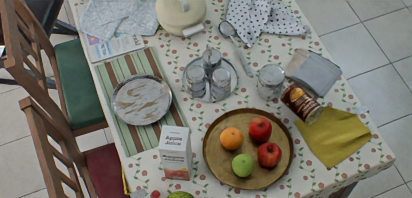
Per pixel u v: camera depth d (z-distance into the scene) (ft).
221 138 4.772
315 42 5.513
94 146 7.693
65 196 4.470
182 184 4.691
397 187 7.237
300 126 4.971
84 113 6.288
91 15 5.720
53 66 6.837
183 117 5.051
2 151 7.678
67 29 8.696
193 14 5.335
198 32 5.618
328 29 8.775
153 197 4.582
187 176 4.615
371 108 7.933
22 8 6.034
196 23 5.391
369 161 4.766
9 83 8.274
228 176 4.715
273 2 5.803
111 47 5.510
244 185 4.665
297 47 5.483
